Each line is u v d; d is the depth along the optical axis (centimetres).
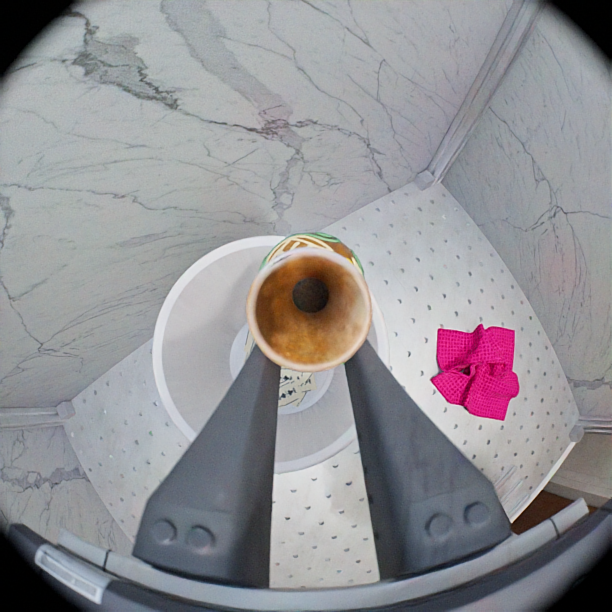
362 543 46.2
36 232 17.2
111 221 24.4
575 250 40.2
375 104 32.6
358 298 7.8
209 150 25.6
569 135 27.8
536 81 26.3
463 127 46.3
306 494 49.3
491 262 63.3
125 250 29.7
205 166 27.3
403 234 63.8
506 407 54.2
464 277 61.8
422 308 59.6
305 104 26.9
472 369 51.0
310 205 50.1
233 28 13.9
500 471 50.4
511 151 42.6
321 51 20.4
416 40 22.6
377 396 5.9
